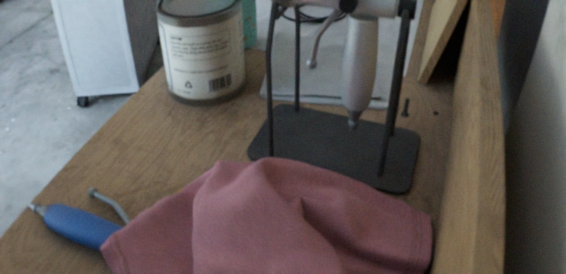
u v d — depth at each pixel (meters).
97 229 0.399
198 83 0.572
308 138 0.534
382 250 0.389
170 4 0.561
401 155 0.509
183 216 0.424
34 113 2.102
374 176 0.484
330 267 0.363
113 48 1.925
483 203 0.243
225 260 0.364
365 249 0.391
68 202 0.460
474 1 0.490
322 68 0.656
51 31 2.859
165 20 0.530
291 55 0.684
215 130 0.555
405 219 0.437
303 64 0.665
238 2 0.550
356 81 0.453
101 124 2.021
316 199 0.433
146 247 0.379
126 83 2.043
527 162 0.403
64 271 0.390
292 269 0.359
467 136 0.353
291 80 0.632
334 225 0.404
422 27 0.778
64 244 0.416
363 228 0.409
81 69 1.975
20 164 1.805
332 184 0.464
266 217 0.386
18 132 1.983
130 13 1.931
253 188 0.400
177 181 0.488
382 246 0.394
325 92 0.602
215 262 0.362
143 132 0.554
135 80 2.035
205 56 0.550
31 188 1.692
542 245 0.301
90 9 1.796
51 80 2.345
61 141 1.927
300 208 0.408
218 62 0.562
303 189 0.442
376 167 0.495
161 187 0.480
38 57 2.570
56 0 1.747
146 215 0.400
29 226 0.431
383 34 0.751
